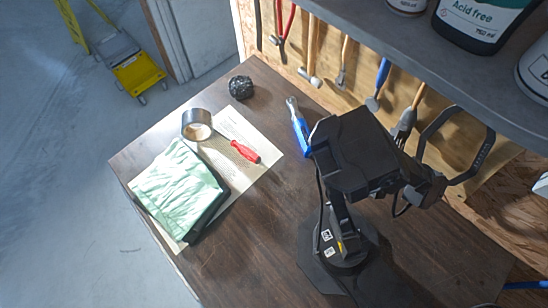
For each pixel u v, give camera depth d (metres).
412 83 0.617
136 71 2.226
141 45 2.505
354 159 0.326
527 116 0.303
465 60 0.350
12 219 1.710
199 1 1.882
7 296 1.511
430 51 0.359
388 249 0.707
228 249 0.717
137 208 0.779
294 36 0.825
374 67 0.672
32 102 2.191
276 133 0.894
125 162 0.853
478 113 0.322
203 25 2.017
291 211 0.763
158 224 0.753
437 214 0.748
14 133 2.037
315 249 0.631
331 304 0.648
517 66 0.332
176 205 0.746
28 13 2.753
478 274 0.667
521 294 0.763
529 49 0.325
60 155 1.934
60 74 2.353
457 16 0.340
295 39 0.830
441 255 0.694
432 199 0.510
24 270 1.561
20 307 1.480
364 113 0.348
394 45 0.365
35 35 2.603
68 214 1.709
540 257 0.651
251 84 0.981
